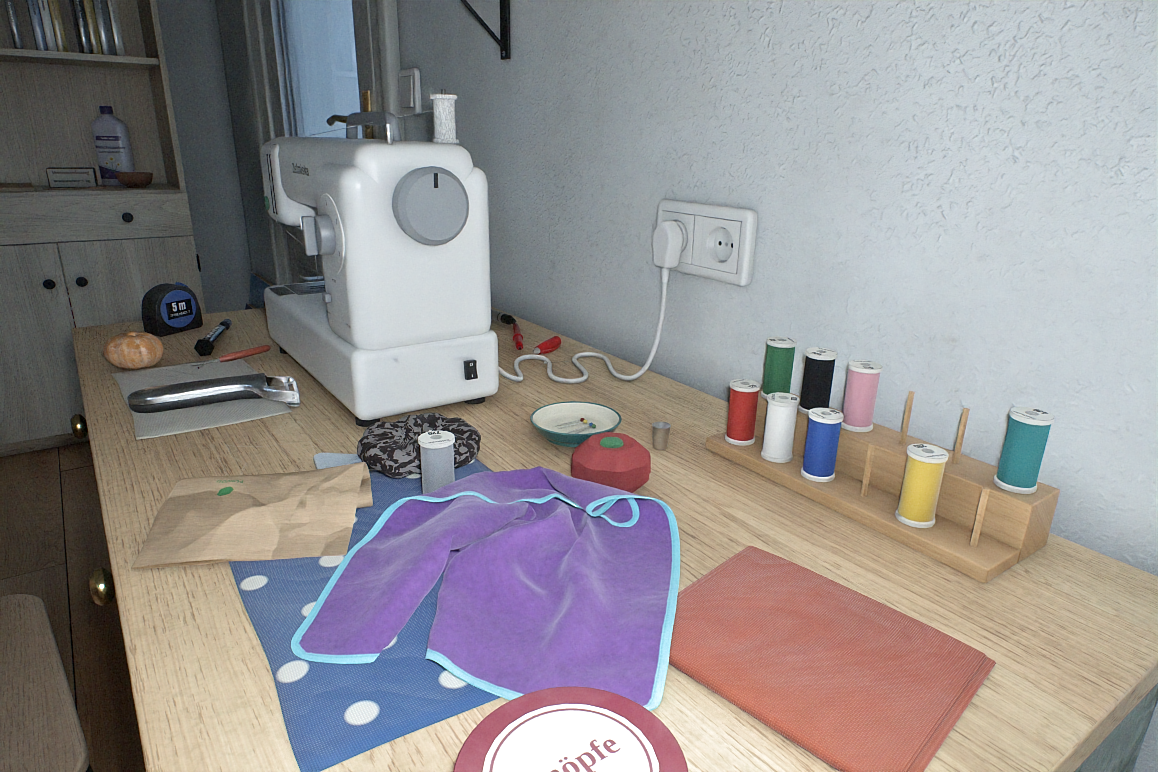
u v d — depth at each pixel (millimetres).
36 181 2424
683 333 887
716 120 783
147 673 393
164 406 737
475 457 635
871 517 555
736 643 415
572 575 460
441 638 411
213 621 436
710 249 815
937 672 398
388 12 1375
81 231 2265
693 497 600
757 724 369
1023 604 471
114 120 2421
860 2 627
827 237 696
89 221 2270
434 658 396
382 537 518
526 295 1179
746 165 761
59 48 2182
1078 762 374
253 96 2287
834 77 660
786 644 415
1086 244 521
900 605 467
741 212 765
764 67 720
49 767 686
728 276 796
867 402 611
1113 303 514
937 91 587
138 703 373
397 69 1414
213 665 400
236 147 2732
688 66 802
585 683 388
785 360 675
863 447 603
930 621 452
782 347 670
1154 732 542
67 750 705
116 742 1282
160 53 2270
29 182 2414
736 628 428
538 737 310
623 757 301
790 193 722
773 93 717
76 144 2458
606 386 860
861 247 669
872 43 625
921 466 525
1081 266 526
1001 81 547
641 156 892
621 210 942
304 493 557
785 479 619
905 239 632
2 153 2354
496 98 1145
